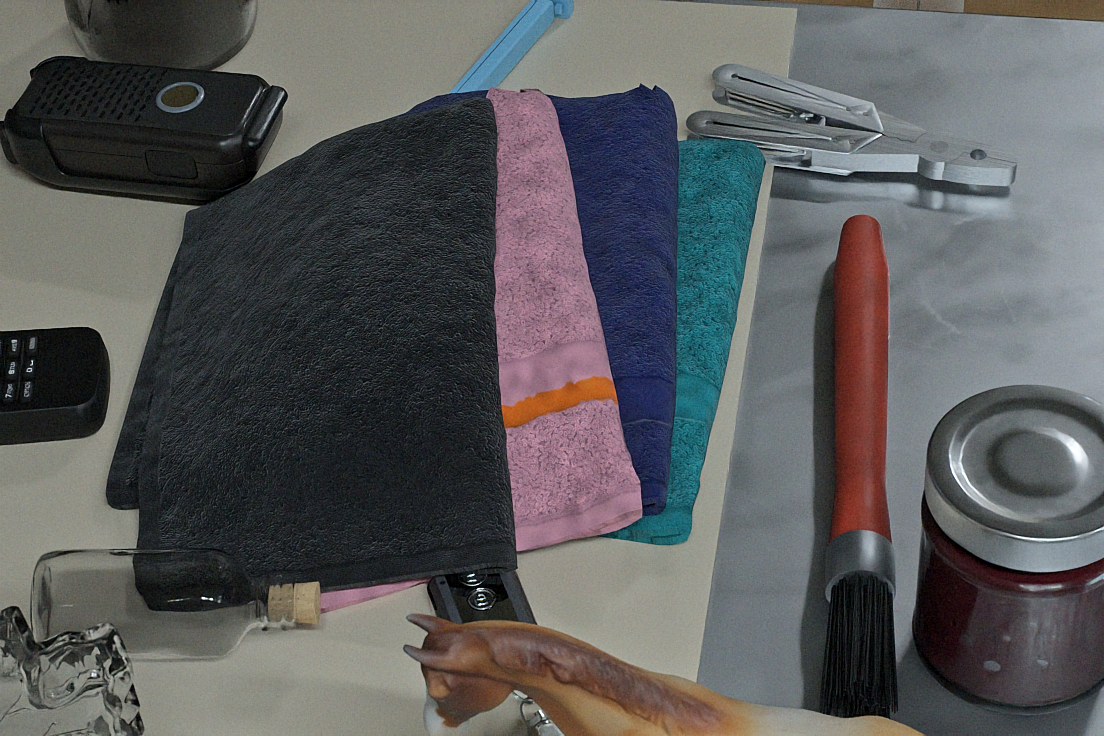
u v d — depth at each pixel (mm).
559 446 1016
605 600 1003
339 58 1246
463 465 1004
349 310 1040
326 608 1001
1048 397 940
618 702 796
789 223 1156
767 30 1248
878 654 960
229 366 1053
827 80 1225
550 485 1013
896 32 1249
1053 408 937
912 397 1077
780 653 986
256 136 1138
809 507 1037
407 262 1049
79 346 1085
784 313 1116
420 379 1017
